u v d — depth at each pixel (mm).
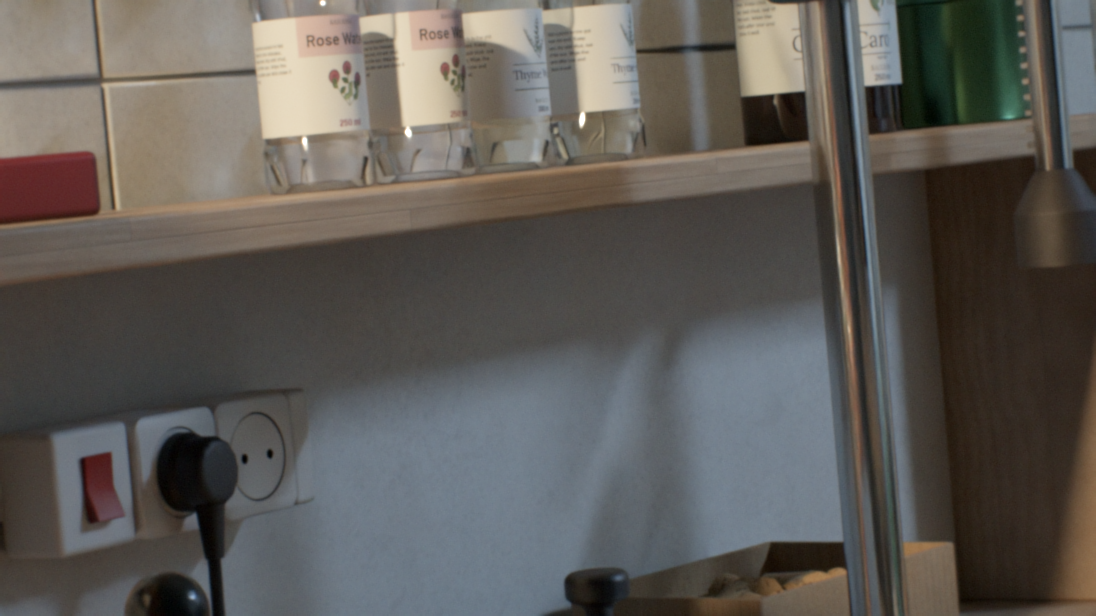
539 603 1821
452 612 1753
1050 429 2187
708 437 1976
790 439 2056
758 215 2037
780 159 1764
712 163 1706
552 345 1843
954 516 2233
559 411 1846
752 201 2031
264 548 1626
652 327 1930
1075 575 2187
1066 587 2191
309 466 1594
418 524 1732
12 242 1273
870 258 1616
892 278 2177
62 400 1511
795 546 1962
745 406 2013
